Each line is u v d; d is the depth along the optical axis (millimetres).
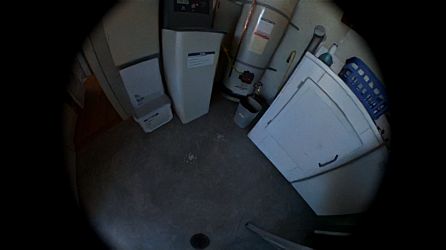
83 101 655
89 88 833
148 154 724
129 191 504
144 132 816
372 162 192
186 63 512
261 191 778
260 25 588
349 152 311
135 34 324
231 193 727
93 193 328
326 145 432
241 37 711
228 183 770
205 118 1079
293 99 506
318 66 327
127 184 526
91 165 435
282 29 600
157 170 681
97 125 645
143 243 309
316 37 510
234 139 1019
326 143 429
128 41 324
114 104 607
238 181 796
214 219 582
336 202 433
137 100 676
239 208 666
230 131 1061
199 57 534
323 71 319
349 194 330
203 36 427
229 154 919
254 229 471
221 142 968
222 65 1305
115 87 536
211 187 724
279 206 713
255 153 984
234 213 635
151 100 769
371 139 196
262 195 758
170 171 710
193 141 906
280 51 961
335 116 341
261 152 1006
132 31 295
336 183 429
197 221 546
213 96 1306
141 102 721
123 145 678
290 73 1030
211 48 530
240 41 745
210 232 513
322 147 458
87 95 756
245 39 748
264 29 609
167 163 737
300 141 578
